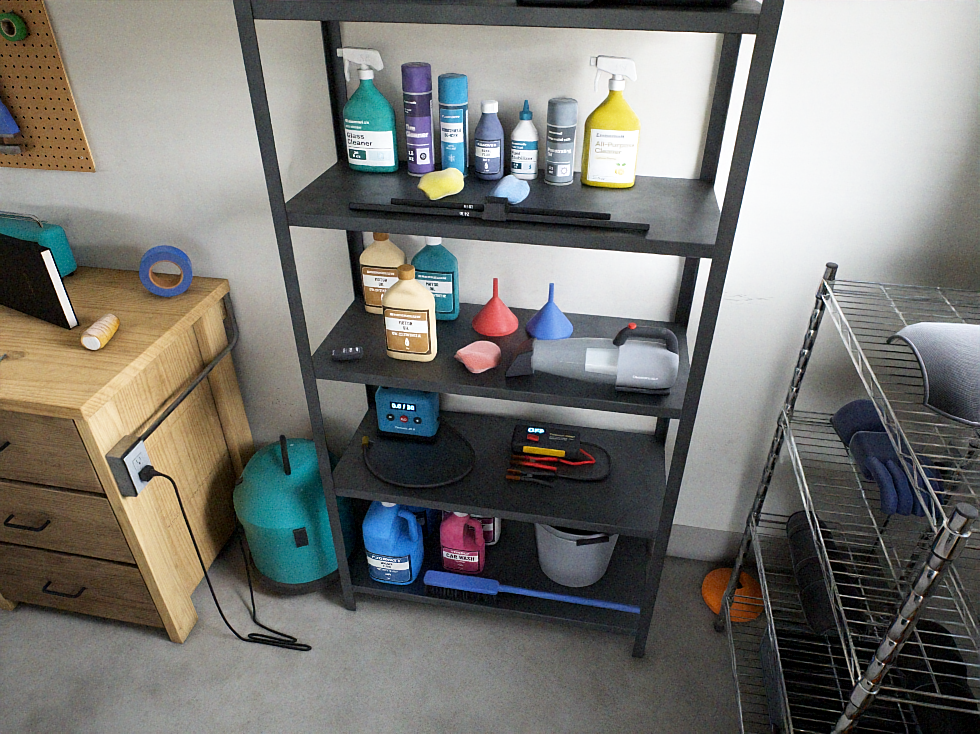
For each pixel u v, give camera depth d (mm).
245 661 1909
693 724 1766
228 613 2041
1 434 1570
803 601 1490
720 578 2098
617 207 1378
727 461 1984
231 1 1519
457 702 1814
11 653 1918
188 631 1974
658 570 1714
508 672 1888
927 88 1368
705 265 1664
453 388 1515
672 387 1502
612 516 1687
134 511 1679
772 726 1521
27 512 1727
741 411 1880
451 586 1919
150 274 1795
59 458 1580
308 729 1749
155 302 1818
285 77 1593
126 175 1816
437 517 2204
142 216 1879
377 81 1560
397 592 1969
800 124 1450
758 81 1062
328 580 2052
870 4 1307
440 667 1899
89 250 1977
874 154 1455
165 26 1576
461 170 1518
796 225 1570
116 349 1618
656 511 1702
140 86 1669
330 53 1528
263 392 2164
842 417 1457
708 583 2108
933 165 1446
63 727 1743
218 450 2109
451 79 1407
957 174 1447
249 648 1943
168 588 1854
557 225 1295
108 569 1805
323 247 1830
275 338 2033
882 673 950
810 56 1375
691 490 2070
